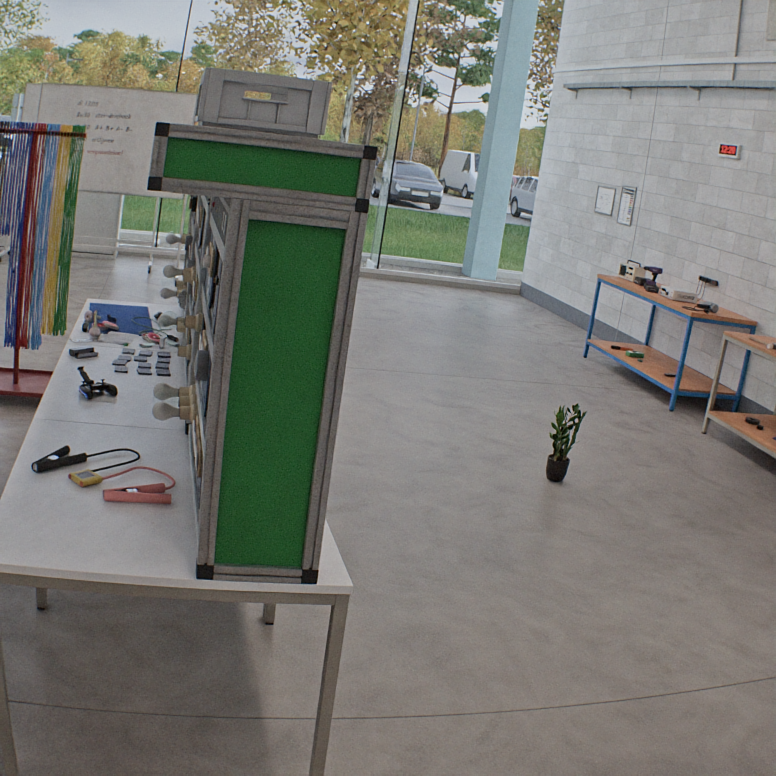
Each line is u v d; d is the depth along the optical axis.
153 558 2.051
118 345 3.891
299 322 1.904
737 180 7.676
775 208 7.111
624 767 2.581
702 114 8.256
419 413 6.198
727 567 4.268
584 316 10.595
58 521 2.134
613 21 10.129
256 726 2.580
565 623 3.536
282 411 1.949
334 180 1.833
